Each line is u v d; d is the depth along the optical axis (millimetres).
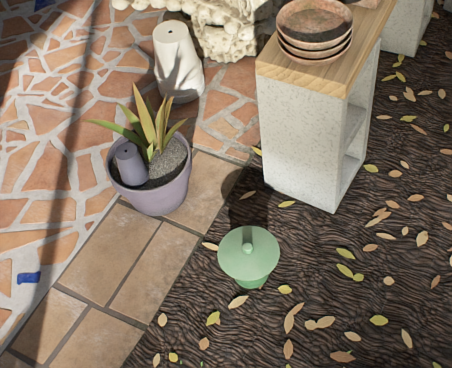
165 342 1260
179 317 1291
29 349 1277
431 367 1179
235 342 1246
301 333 1245
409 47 1692
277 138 1309
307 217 1417
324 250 1359
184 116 1654
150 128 1383
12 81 1806
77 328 1297
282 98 1199
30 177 1569
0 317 1330
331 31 1100
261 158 1539
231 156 1553
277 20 1104
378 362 1194
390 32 1682
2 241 1454
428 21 1788
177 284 1340
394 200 1425
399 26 1653
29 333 1300
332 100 1126
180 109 1672
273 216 1428
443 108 1587
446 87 1632
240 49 1735
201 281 1339
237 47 1718
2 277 1392
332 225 1398
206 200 1474
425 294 1273
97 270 1381
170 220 1449
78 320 1310
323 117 1175
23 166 1595
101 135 1638
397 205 1411
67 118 1691
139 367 1232
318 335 1239
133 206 1484
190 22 1663
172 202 1422
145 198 1351
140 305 1317
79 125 1669
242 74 1736
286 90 1175
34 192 1539
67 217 1480
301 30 1108
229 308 1289
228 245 1276
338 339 1230
